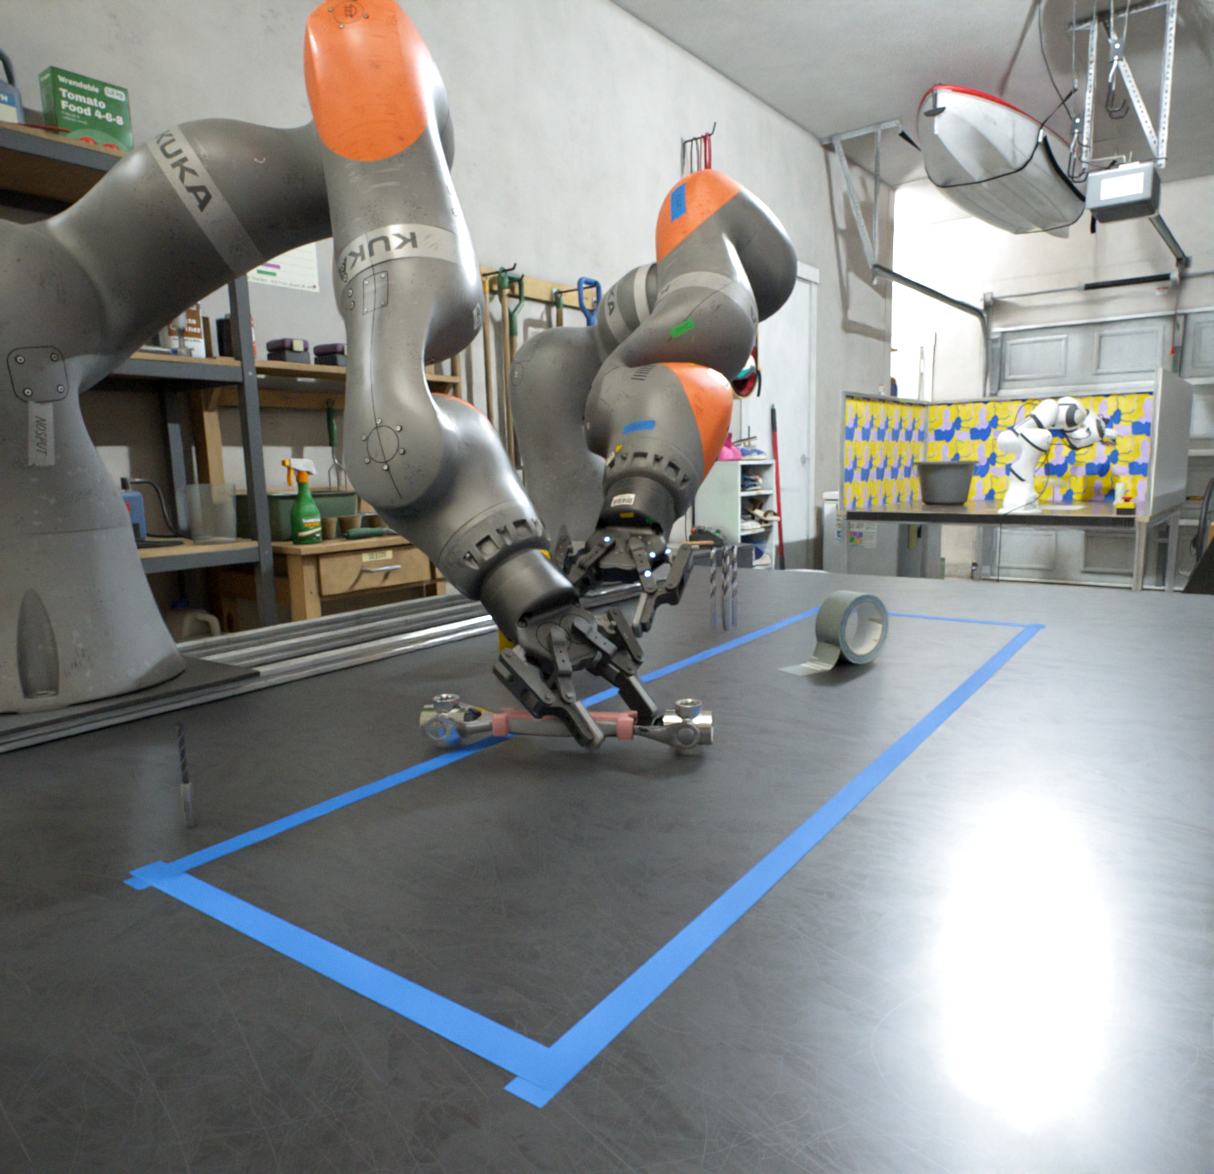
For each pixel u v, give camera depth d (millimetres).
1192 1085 328
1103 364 6960
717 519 4571
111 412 2320
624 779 656
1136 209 4074
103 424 2306
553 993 393
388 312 751
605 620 777
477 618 1244
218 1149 307
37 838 573
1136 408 4806
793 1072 339
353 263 785
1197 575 2735
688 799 615
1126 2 3907
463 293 794
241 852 545
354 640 1182
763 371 5177
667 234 1119
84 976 415
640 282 1285
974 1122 312
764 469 4793
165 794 646
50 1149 309
